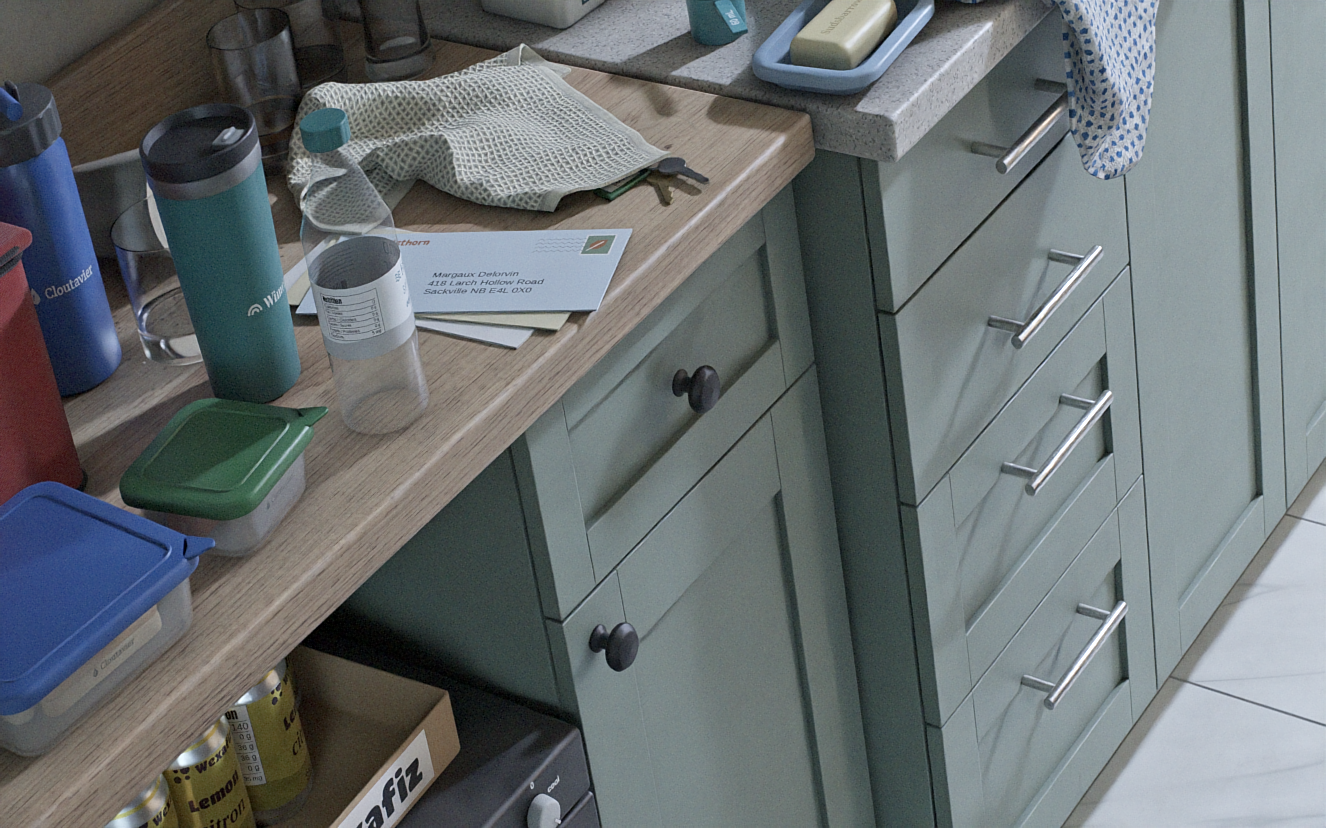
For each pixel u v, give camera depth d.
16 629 1.623
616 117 2.151
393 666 2.106
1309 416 2.994
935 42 2.161
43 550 1.687
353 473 1.800
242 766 1.936
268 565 1.730
